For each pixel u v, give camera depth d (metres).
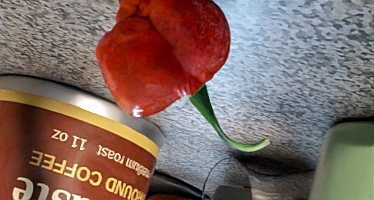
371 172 0.260
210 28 0.189
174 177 0.583
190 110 0.348
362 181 0.261
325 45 0.213
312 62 0.231
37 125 0.364
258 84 0.273
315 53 0.222
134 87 0.189
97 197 0.372
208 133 0.388
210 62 0.192
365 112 0.267
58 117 0.365
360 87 0.241
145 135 0.397
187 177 0.577
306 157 0.375
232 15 0.212
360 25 0.191
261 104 0.300
